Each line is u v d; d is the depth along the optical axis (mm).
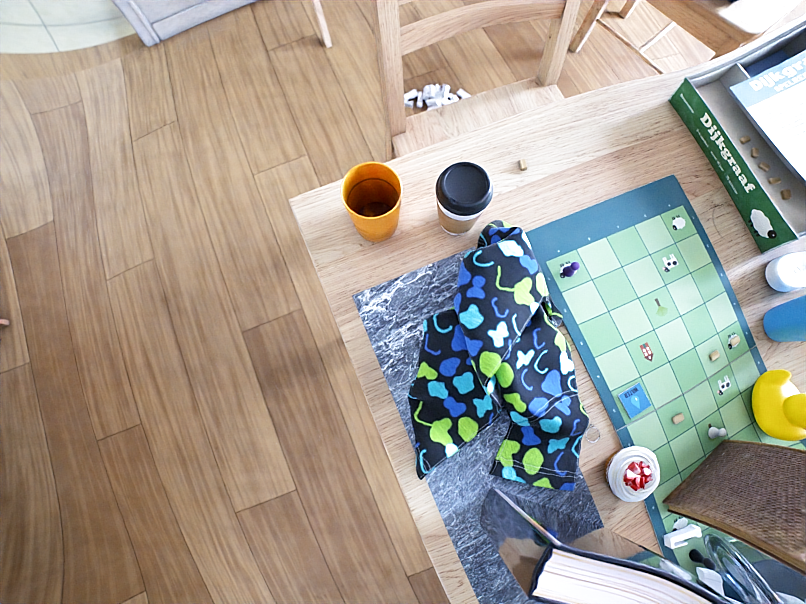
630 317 582
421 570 1191
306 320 1347
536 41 1576
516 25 1594
